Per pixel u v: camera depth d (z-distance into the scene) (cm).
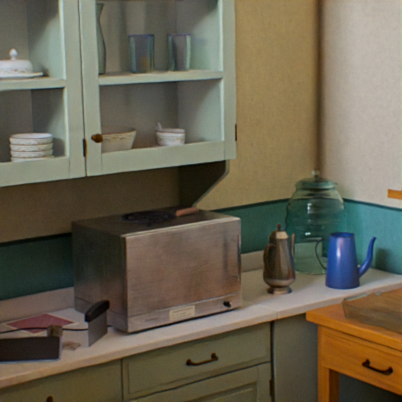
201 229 333.1
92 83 313.5
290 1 402.3
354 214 408.8
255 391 348.3
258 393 348.4
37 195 344.9
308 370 361.6
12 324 335.0
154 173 372.9
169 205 378.7
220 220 339.1
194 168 369.4
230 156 349.9
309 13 409.1
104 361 306.1
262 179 404.8
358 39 396.1
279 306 351.8
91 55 312.1
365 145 399.5
